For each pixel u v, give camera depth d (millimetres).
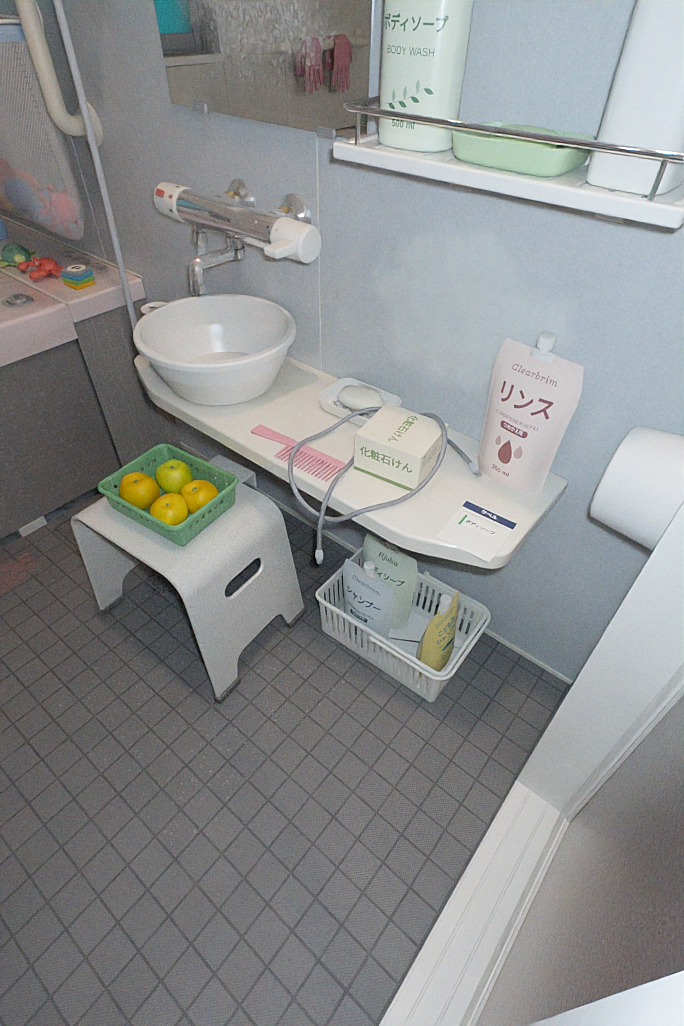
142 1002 706
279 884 797
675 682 539
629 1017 145
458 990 713
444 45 529
